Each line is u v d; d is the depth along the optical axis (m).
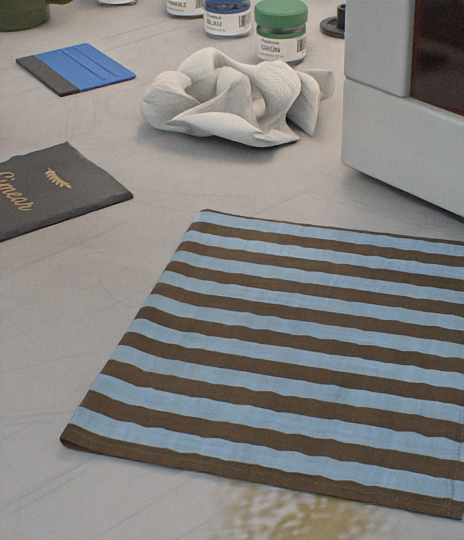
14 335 0.536
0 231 0.620
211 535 0.415
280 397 0.483
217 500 0.432
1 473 0.447
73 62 0.868
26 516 0.424
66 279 0.582
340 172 0.688
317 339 0.521
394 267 0.578
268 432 0.464
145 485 0.440
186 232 0.616
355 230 0.614
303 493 0.434
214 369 0.502
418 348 0.513
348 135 0.664
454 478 0.436
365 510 0.425
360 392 0.484
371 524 0.418
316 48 0.893
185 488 0.438
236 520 0.422
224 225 0.621
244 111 0.723
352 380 0.492
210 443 0.459
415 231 0.620
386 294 0.555
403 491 0.430
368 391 0.485
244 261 0.586
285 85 0.731
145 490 0.437
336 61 0.865
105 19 0.974
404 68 0.607
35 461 0.453
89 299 0.564
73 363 0.515
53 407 0.486
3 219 0.633
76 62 0.868
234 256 0.591
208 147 0.725
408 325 0.530
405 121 0.621
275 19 0.832
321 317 0.538
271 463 0.447
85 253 0.605
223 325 0.533
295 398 0.482
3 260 0.600
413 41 0.601
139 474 0.446
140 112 0.780
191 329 0.531
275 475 0.440
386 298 0.551
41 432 0.470
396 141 0.633
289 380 0.493
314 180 0.679
